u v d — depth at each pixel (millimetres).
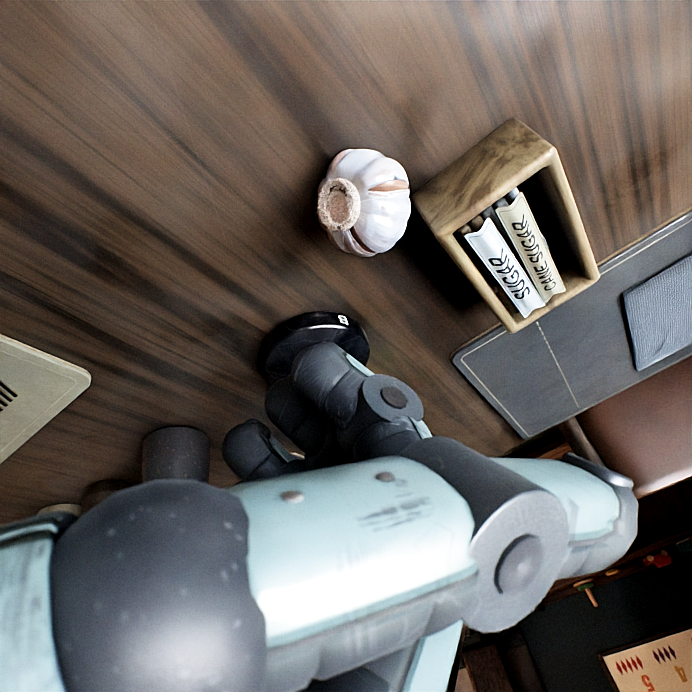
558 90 221
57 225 213
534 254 245
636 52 214
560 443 2439
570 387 477
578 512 50
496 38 195
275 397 105
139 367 303
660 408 584
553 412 517
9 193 196
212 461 424
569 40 203
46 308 248
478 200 215
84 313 258
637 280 356
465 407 463
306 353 93
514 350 392
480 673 2013
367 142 220
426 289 312
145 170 204
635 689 1980
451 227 222
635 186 284
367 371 94
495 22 190
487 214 226
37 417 309
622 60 216
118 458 383
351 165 201
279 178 224
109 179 203
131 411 338
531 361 414
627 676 2019
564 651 2214
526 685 2238
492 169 218
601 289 353
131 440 367
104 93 176
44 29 155
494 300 274
